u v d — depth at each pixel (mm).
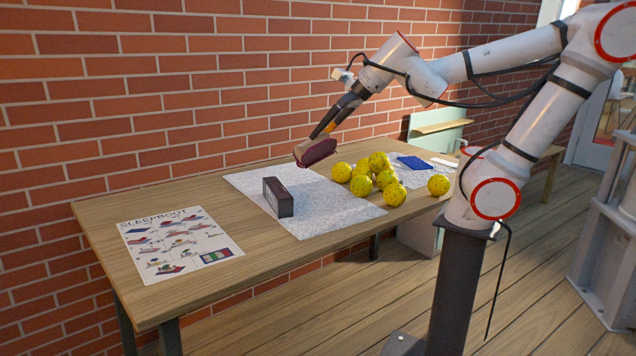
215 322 1849
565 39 961
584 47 862
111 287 1442
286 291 2072
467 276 1242
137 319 833
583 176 3807
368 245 2491
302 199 1392
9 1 1102
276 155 1823
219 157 1644
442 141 2565
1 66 1133
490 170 992
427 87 973
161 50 1377
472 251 1208
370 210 1329
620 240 1957
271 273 1018
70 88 1249
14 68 1152
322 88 1867
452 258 1240
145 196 1383
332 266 2293
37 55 1174
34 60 1173
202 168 1612
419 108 2374
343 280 2174
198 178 1549
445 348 1357
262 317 1896
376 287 2128
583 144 3979
